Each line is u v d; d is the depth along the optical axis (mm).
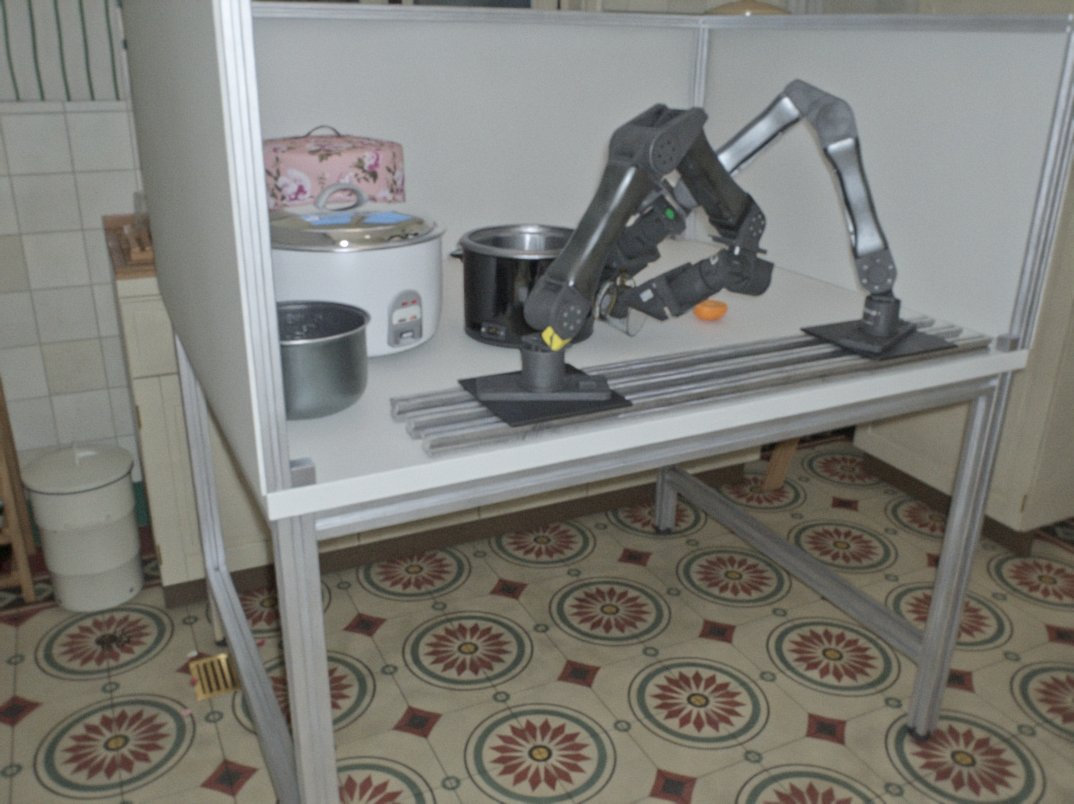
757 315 1852
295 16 1885
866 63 1911
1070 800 1845
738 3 2537
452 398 1330
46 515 2285
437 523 2603
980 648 2316
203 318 1342
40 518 2301
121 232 2423
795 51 2085
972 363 1618
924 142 1815
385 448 1229
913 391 1586
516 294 1565
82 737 1964
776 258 2250
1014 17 1572
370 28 1989
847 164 1504
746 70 2239
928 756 1960
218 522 2153
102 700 2076
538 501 2733
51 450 2617
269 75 1929
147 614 2387
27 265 2432
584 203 2371
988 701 2127
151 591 2486
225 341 1173
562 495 2764
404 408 1300
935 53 1759
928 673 1942
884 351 1534
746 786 1875
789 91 1478
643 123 1357
